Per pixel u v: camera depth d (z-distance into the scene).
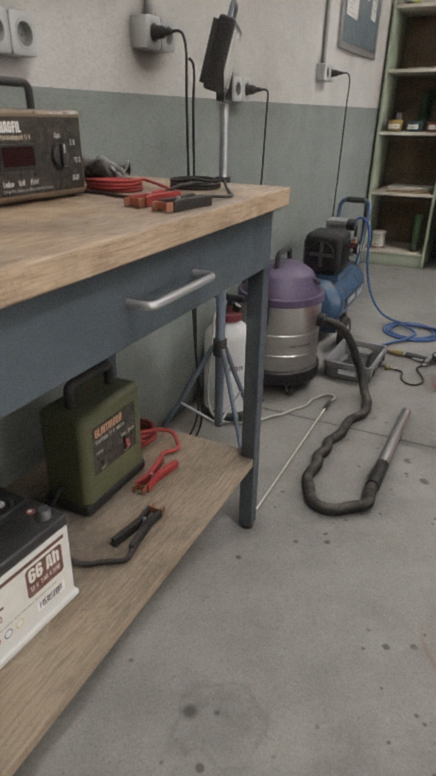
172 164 1.674
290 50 2.290
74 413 1.101
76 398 1.159
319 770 0.950
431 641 1.183
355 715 1.035
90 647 0.893
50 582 0.924
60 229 0.690
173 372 1.948
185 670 1.110
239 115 2.001
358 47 3.066
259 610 1.245
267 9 2.031
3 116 0.795
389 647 1.167
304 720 1.025
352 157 3.494
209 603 1.261
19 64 1.112
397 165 4.240
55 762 0.955
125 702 1.050
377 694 1.073
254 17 1.954
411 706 1.054
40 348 0.604
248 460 1.379
